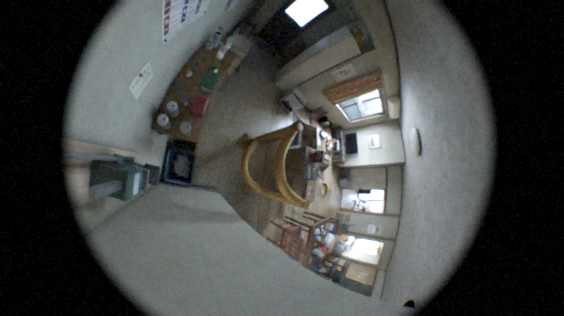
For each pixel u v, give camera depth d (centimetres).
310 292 14.1
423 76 54.1
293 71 190.4
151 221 24.5
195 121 65.3
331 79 190.1
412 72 74.3
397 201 239.1
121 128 19.2
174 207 45.9
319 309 8.7
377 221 266.3
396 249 147.7
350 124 344.6
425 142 85.8
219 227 43.9
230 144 159.3
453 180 28.2
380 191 515.5
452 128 30.2
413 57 56.7
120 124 18.3
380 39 85.7
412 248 68.7
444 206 33.3
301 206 91.0
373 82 154.9
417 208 98.2
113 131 15.2
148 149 47.0
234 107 169.7
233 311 7.3
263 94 212.1
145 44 15.0
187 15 24.3
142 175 22.6
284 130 106.8
